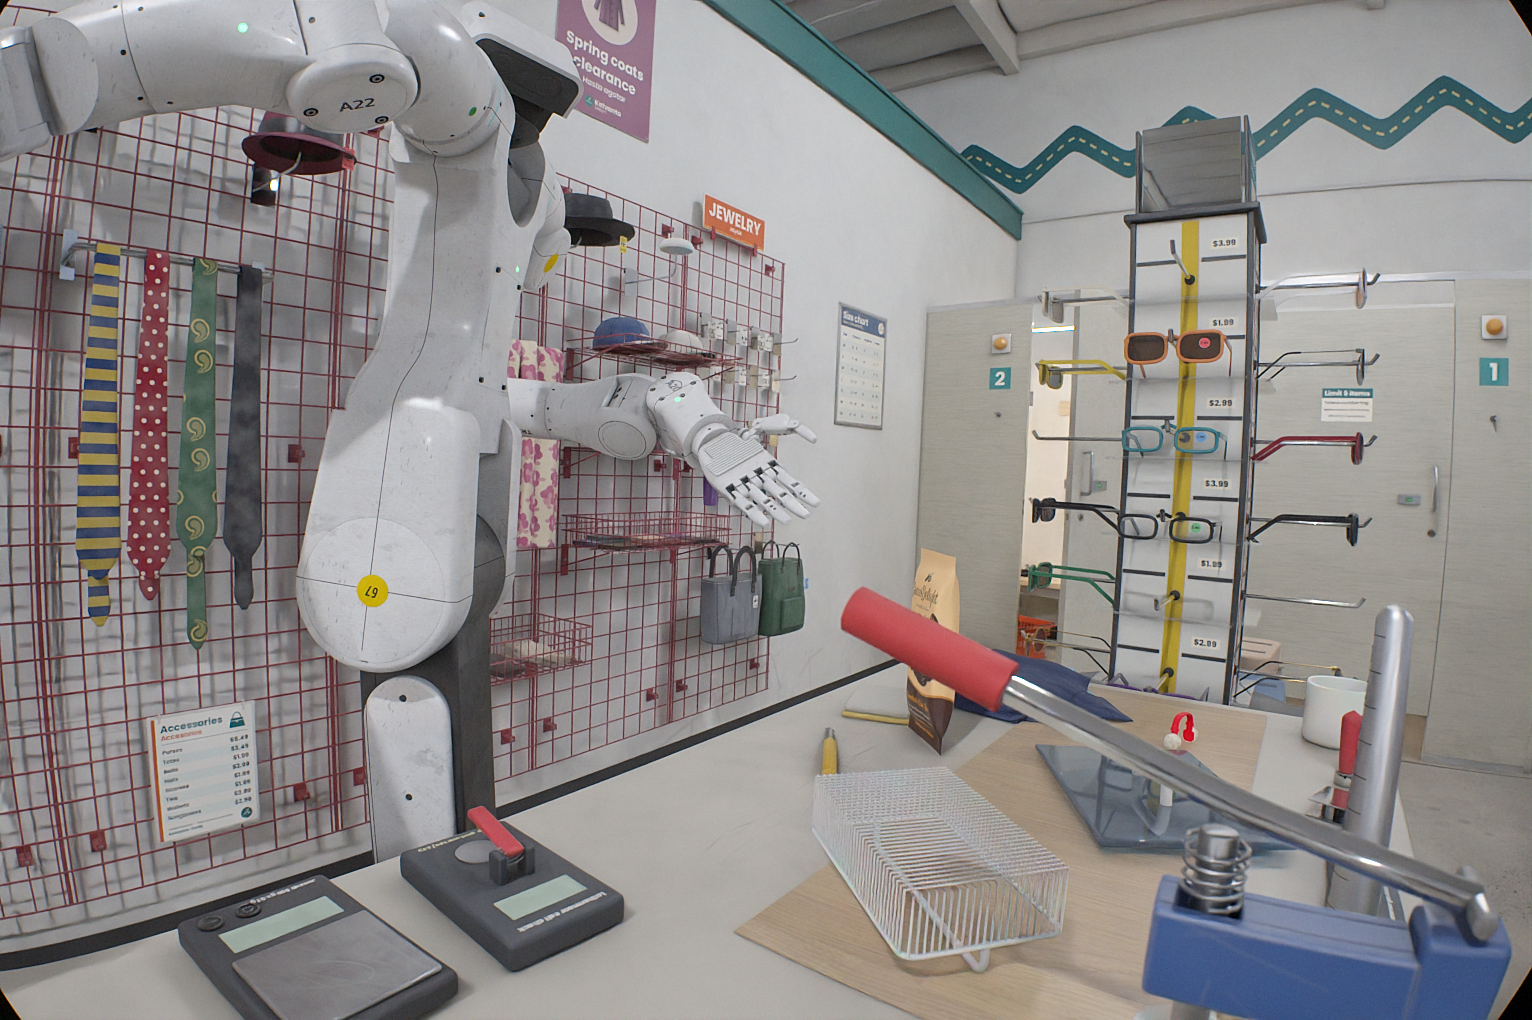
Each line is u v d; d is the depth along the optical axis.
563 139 2.335
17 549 1.324
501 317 0.773
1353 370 3.189
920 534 4.480
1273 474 3.401
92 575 1.323
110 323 1.323
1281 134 4.534
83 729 1.426
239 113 1.598
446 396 0.686
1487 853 2.124
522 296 2.258
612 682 2.637
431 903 0.408
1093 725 0.224
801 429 0.906
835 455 3.725
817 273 3.507
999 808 0.563
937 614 0.671
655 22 2.604
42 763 1.359
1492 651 2.858
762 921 0.409
